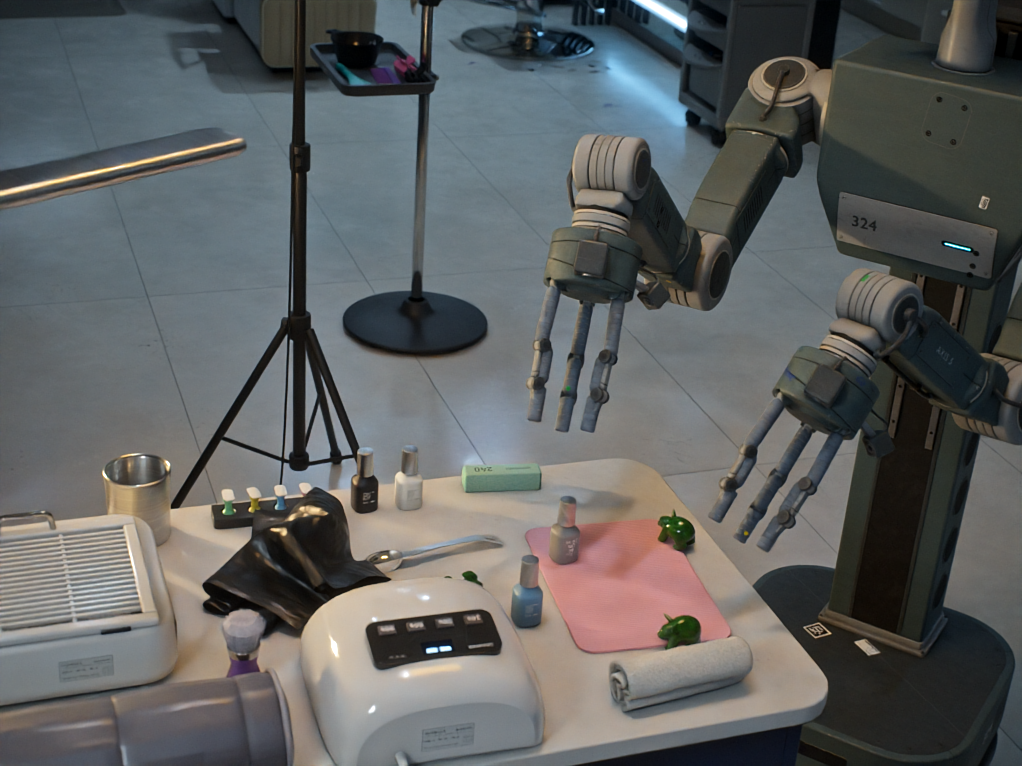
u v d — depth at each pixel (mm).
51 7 6866
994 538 3381
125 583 1569
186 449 3505
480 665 1465
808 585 2698
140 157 1344
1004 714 2835
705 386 3952
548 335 1698
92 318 4083
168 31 6666
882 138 2060
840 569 2563
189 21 6836
